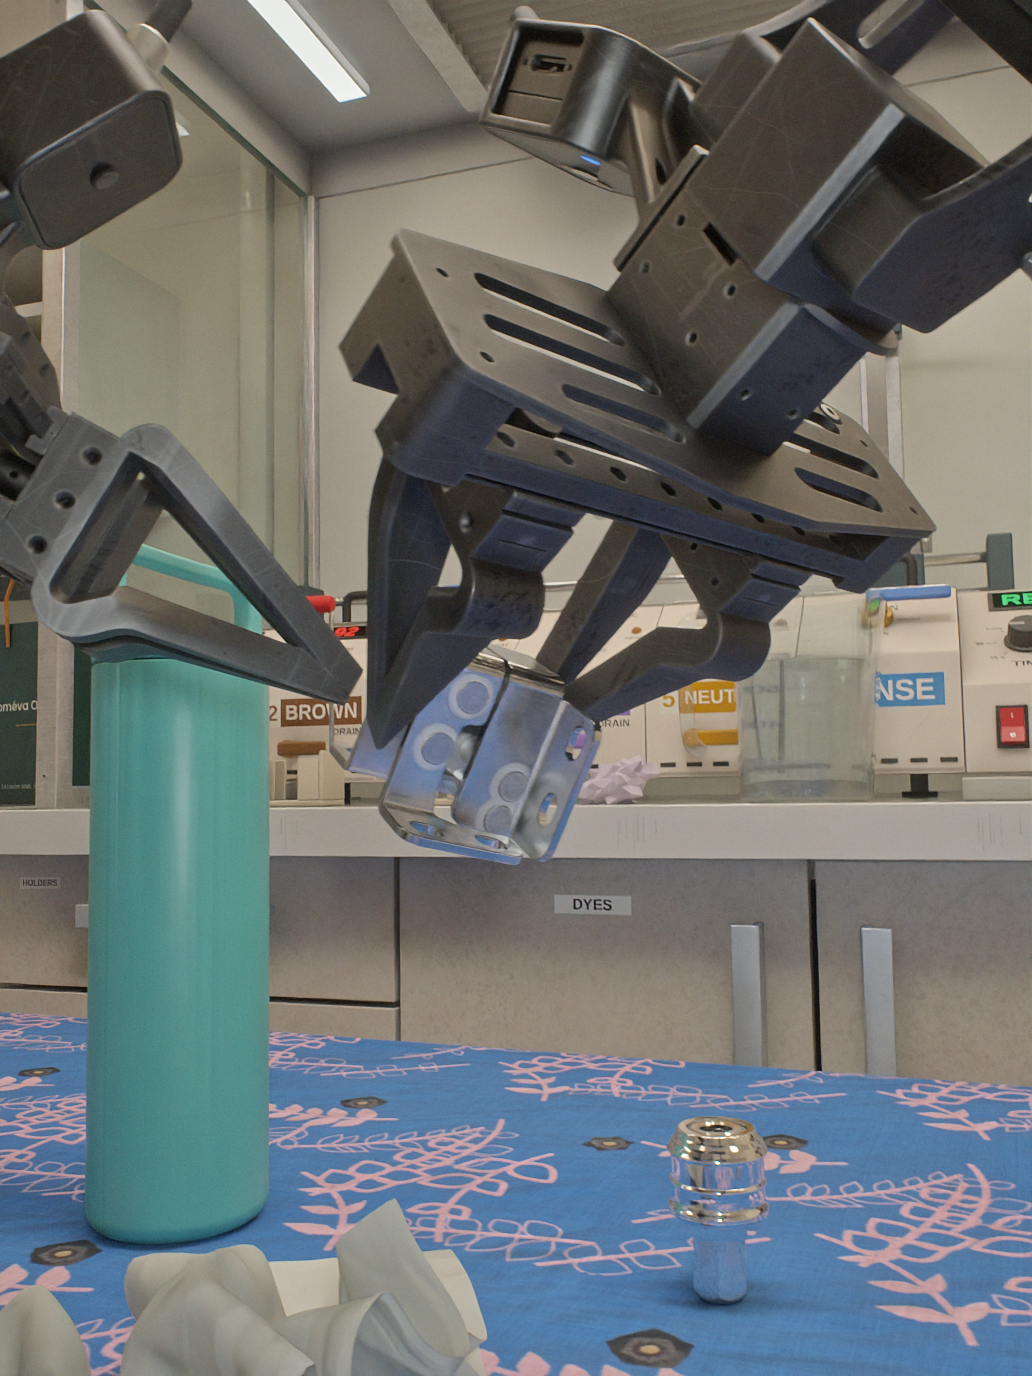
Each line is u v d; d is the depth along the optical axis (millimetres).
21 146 291
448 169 1608
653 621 1084
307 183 1667
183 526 320
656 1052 897
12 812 1050
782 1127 604
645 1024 901
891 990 823
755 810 843
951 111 1405
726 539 271
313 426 1637
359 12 1370
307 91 1524
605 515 254
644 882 909
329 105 1556
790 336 236
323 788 1012
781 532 280
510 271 245
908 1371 354
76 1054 794
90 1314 401
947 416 1383
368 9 1365
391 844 932
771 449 262
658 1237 461
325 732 1118
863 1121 612
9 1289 422
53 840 1034
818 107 204
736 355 239
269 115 1577
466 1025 947
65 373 1170
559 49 280
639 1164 549
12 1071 749
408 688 279
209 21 1382
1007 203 203
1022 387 1359
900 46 236
